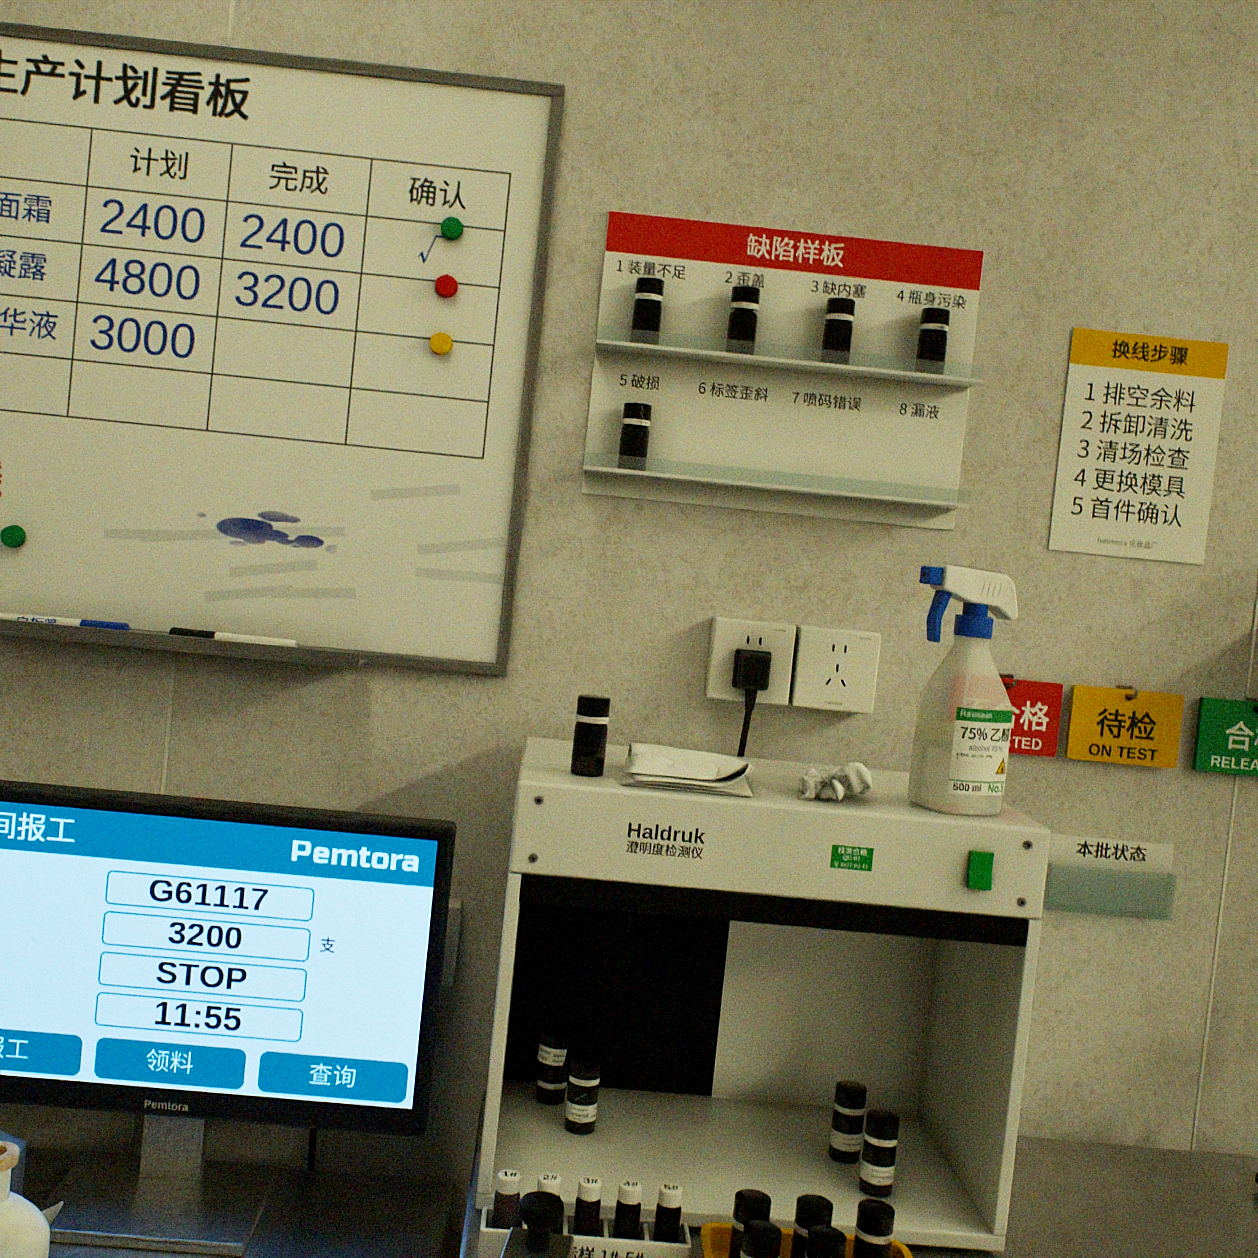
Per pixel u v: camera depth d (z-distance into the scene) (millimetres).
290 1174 1387
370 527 1402
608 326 1408
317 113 1383
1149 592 1442
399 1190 1377
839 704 1401
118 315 1385
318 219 1388
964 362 1421
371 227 1390
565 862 1133
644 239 1405
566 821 1132
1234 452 1439
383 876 1286
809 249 1411
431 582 1407
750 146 1410
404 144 1387
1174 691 1448
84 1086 1287
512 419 1402
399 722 1423
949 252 1416
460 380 1399
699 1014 1394
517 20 1397
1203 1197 1320
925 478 1425
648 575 1424
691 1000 1393
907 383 1420
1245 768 1437
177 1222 1251
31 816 1273
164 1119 1326
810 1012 1398
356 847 1284
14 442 1387
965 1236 1157
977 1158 1214
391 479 1401
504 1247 1001
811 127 1411
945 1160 1300
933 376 1375
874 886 1142
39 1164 1357
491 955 1436
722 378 1414
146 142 1379
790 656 1398
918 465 1424
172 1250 1221
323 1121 1295
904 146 1415
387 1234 1289
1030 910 1147
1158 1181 1346
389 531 1403
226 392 1392
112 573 1396
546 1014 1389
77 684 1410
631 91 1403
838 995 1398
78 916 1279
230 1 1385
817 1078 1401
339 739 1421
